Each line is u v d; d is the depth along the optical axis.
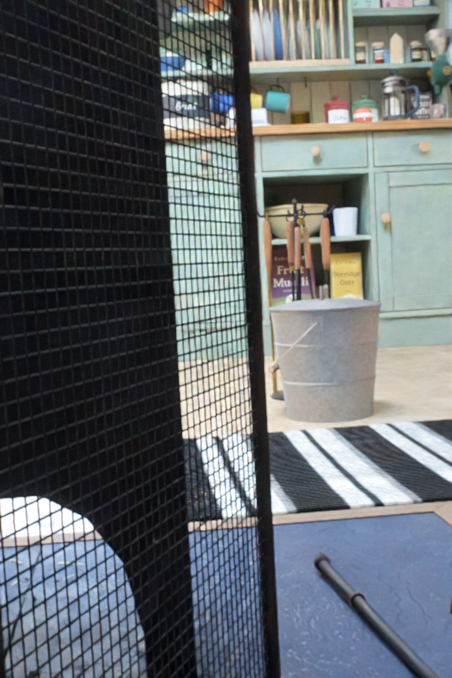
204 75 3.521
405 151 3.392
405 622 0.836
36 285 0.519
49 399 0.525
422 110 3.710
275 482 1.421
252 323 0.402
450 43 3.394
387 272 3.420
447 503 1.218
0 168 0.226
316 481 1.413
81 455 0.529
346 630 0.825
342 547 1.063
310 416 1.947
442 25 3.612
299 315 1.911
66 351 0.524
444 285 3.454
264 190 3.786
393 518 1.169
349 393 1.929
